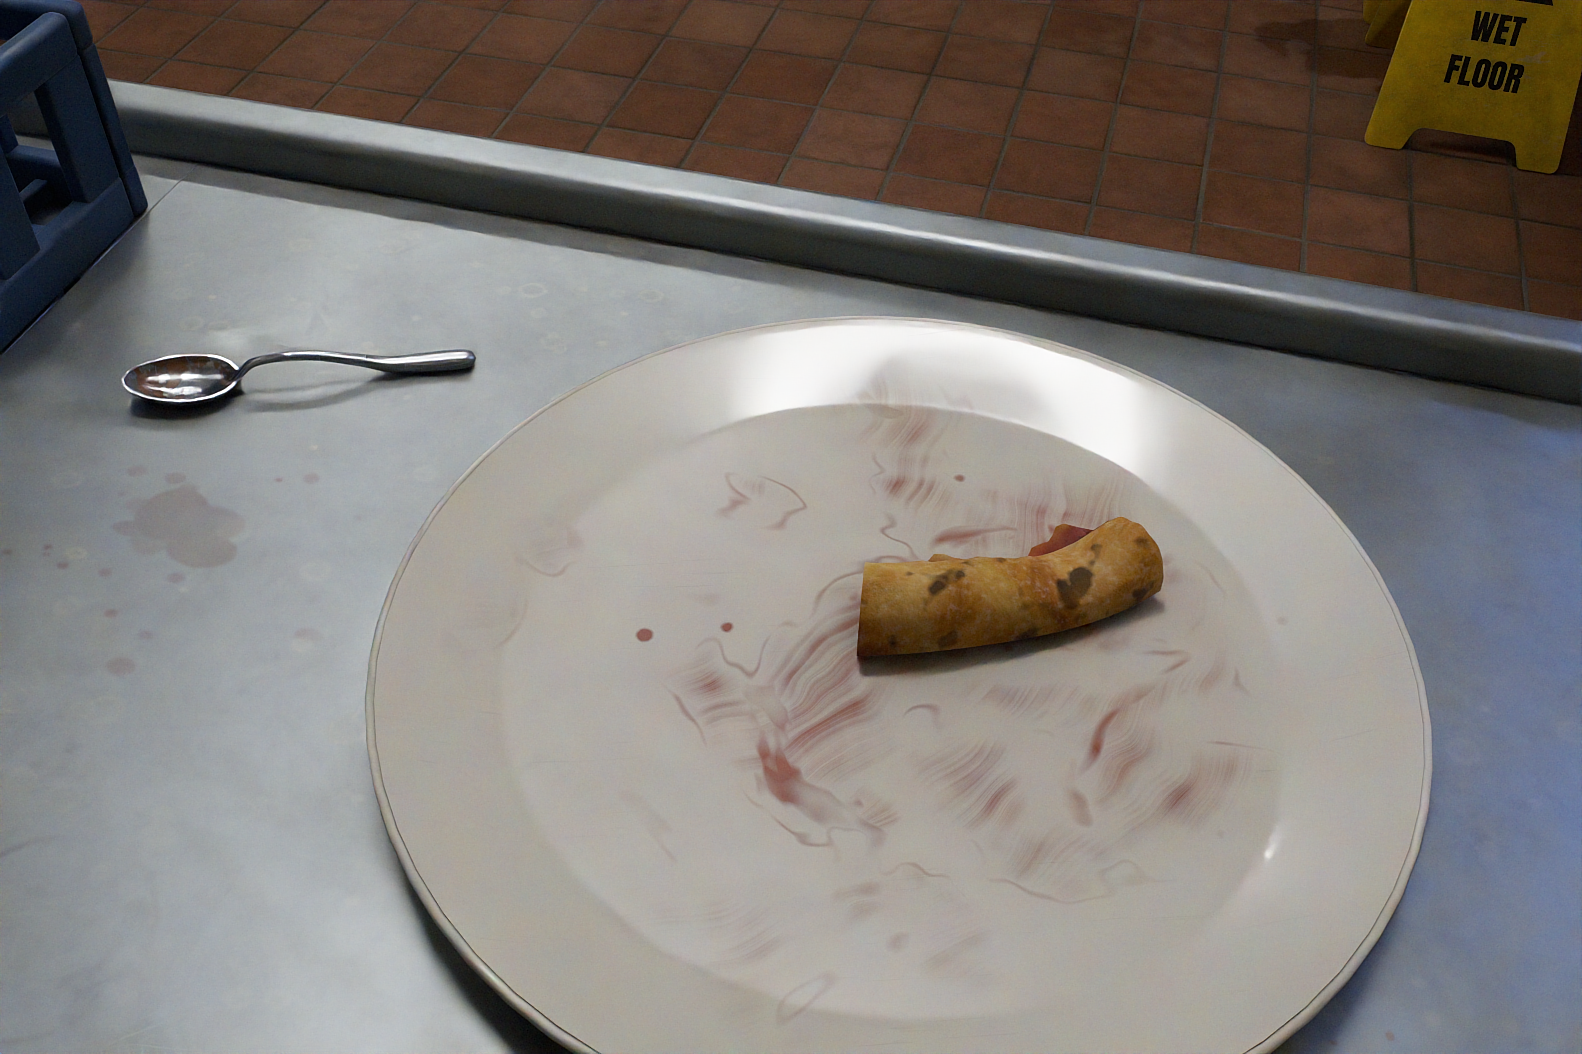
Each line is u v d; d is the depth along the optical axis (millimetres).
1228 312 613
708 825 443
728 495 541
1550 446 579
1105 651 493
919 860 436
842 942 417
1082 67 2569
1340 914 415
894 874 433
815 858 436
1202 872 435
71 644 497
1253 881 431
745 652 490
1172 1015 397
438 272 646
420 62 2546
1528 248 2215
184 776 461
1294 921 416
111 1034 402
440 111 2434
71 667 490
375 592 516
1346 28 2689
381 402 585
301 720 477
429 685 469
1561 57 2273
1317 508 525
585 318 625
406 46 2585
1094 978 411
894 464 554
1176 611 506
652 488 543
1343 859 430
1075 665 488
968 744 466
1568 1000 415
